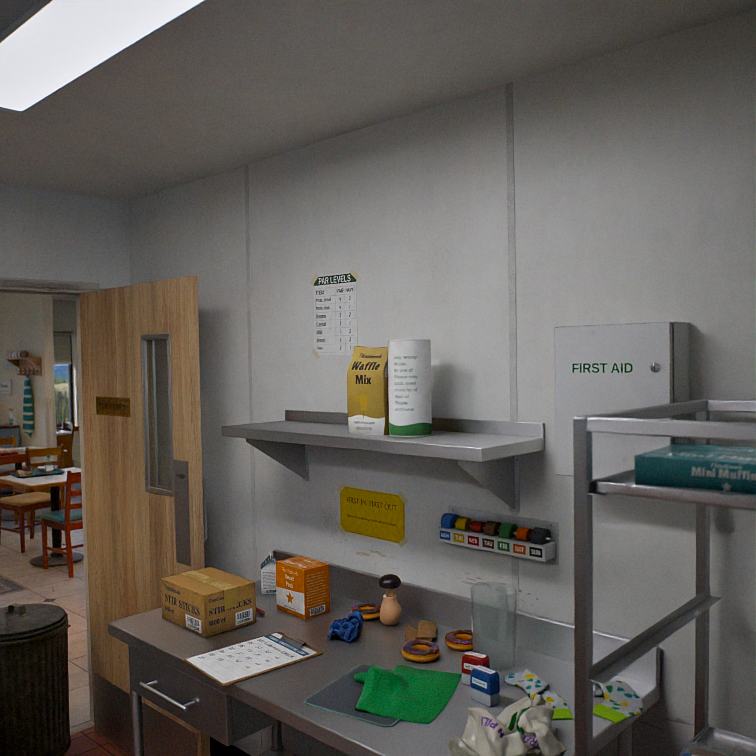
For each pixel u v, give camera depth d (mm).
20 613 3237
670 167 1799
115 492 3207
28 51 1648
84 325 3354
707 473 1186
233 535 3076
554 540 2047
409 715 1706
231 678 1917
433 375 2325
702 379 1764
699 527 1703
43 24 1524
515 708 1655
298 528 2792
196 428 2803
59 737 3236
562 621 2028
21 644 3087
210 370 3149
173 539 2898
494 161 2145
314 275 2685
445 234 2275
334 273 2614
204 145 2662
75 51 1656
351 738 1613
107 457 3246
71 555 5973
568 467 1882
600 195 1926
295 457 2711
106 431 3244
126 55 1860
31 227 3237
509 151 2107
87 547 3410
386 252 2443
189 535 2816
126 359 3102
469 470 1972
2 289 3169
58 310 11760
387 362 2216
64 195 3342
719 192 1722
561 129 1995
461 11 1657
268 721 2046
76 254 3387
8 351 10341
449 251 2267
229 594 2275
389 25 1723
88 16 1488
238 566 3060
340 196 2581
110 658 3297
